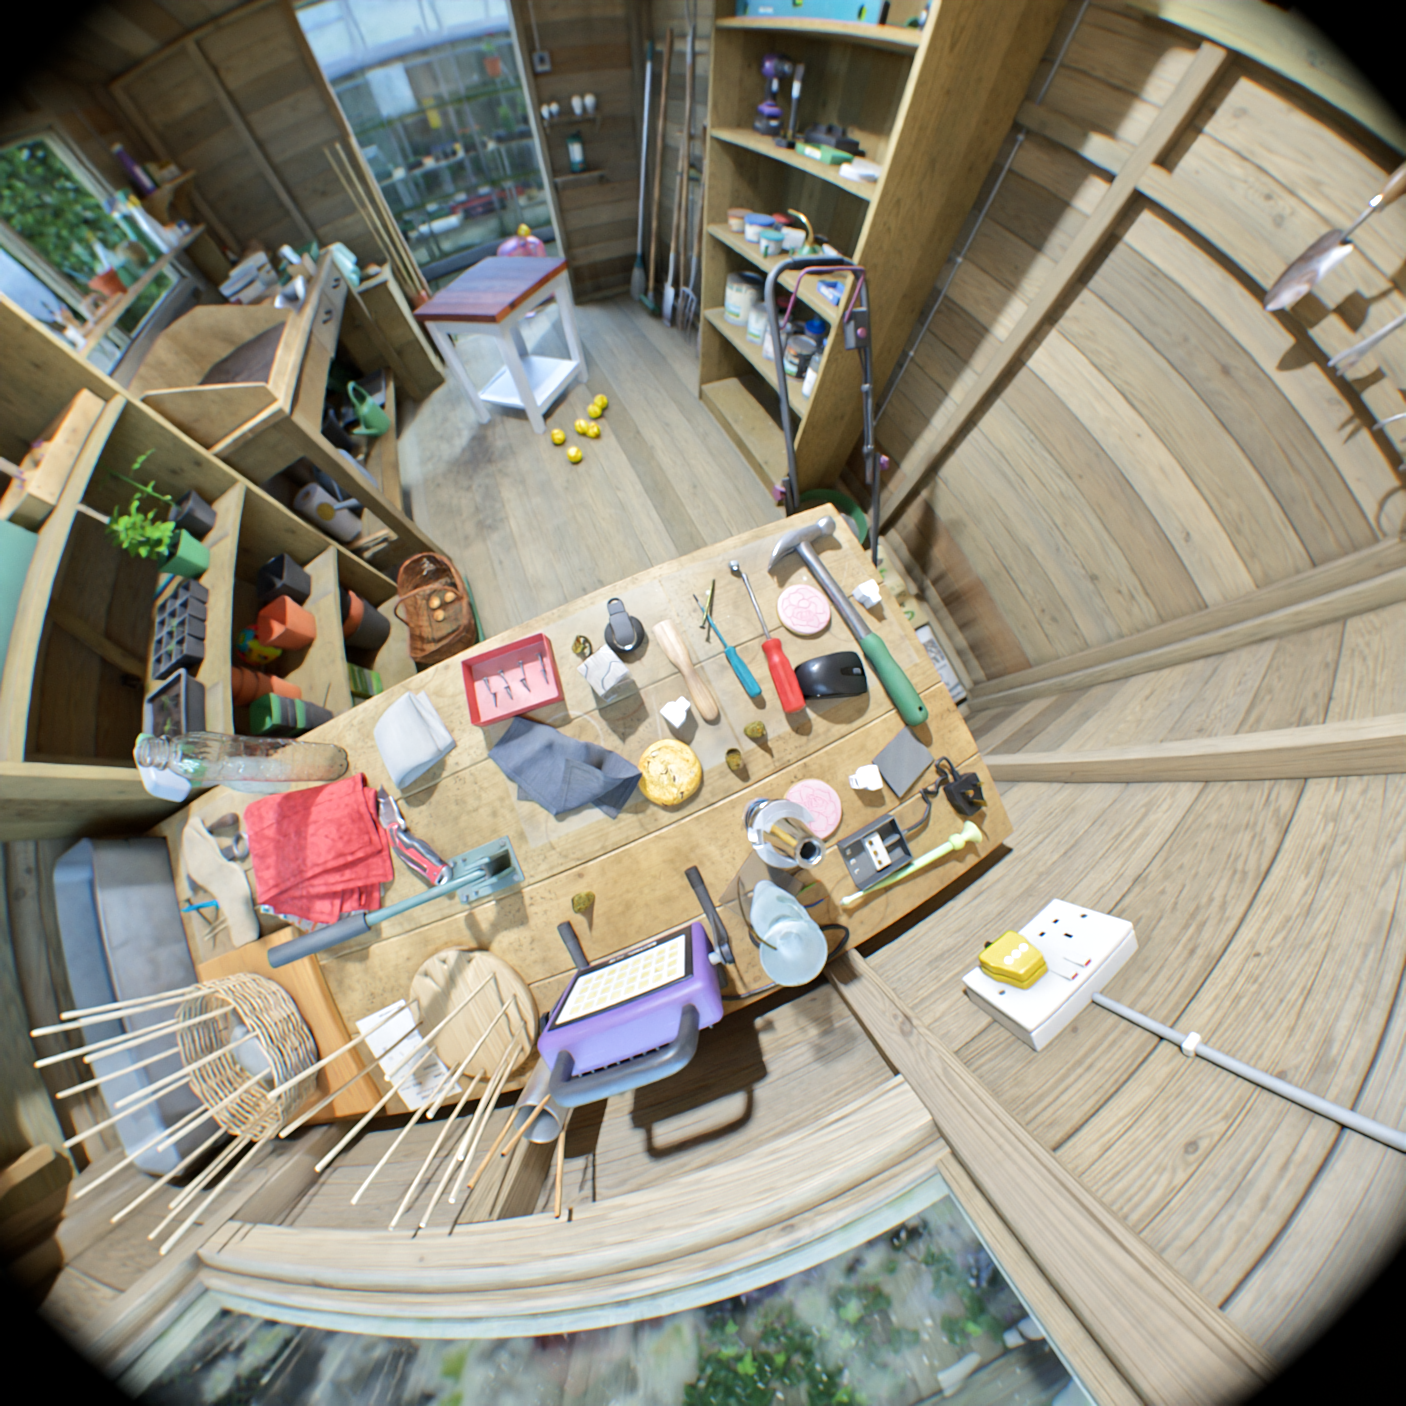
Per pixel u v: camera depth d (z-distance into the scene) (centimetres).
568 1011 24.4
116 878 25.7
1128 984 17.5
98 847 24.8
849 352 85.1
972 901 39.1
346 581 109.2
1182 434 42.0
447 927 36.8
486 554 144.1
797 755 42.9
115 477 38.6
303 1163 21.5
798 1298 29.6
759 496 153.6
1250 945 12.3
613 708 43.7
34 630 18.6
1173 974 15.4
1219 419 34.7
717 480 155.2
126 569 48.2
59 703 30.7
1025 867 38.6
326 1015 31.1
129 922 25.1
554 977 36.2
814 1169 15.4
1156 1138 8.1
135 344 43.6
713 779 42.1
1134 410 48.3
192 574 52.2
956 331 74.6
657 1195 16.6
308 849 32.3
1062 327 52.0
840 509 152.5
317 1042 29.9
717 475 155.9
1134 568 62.8
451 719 42.8
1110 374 48.9
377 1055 31.7
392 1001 33.9
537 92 80.8
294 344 63.4
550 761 41.7
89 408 25.3
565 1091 16.9
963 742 43.7
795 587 47.2
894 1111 17.2
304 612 83.3
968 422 87.4
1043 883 34.0
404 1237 13.5
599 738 42.8
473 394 147.1
